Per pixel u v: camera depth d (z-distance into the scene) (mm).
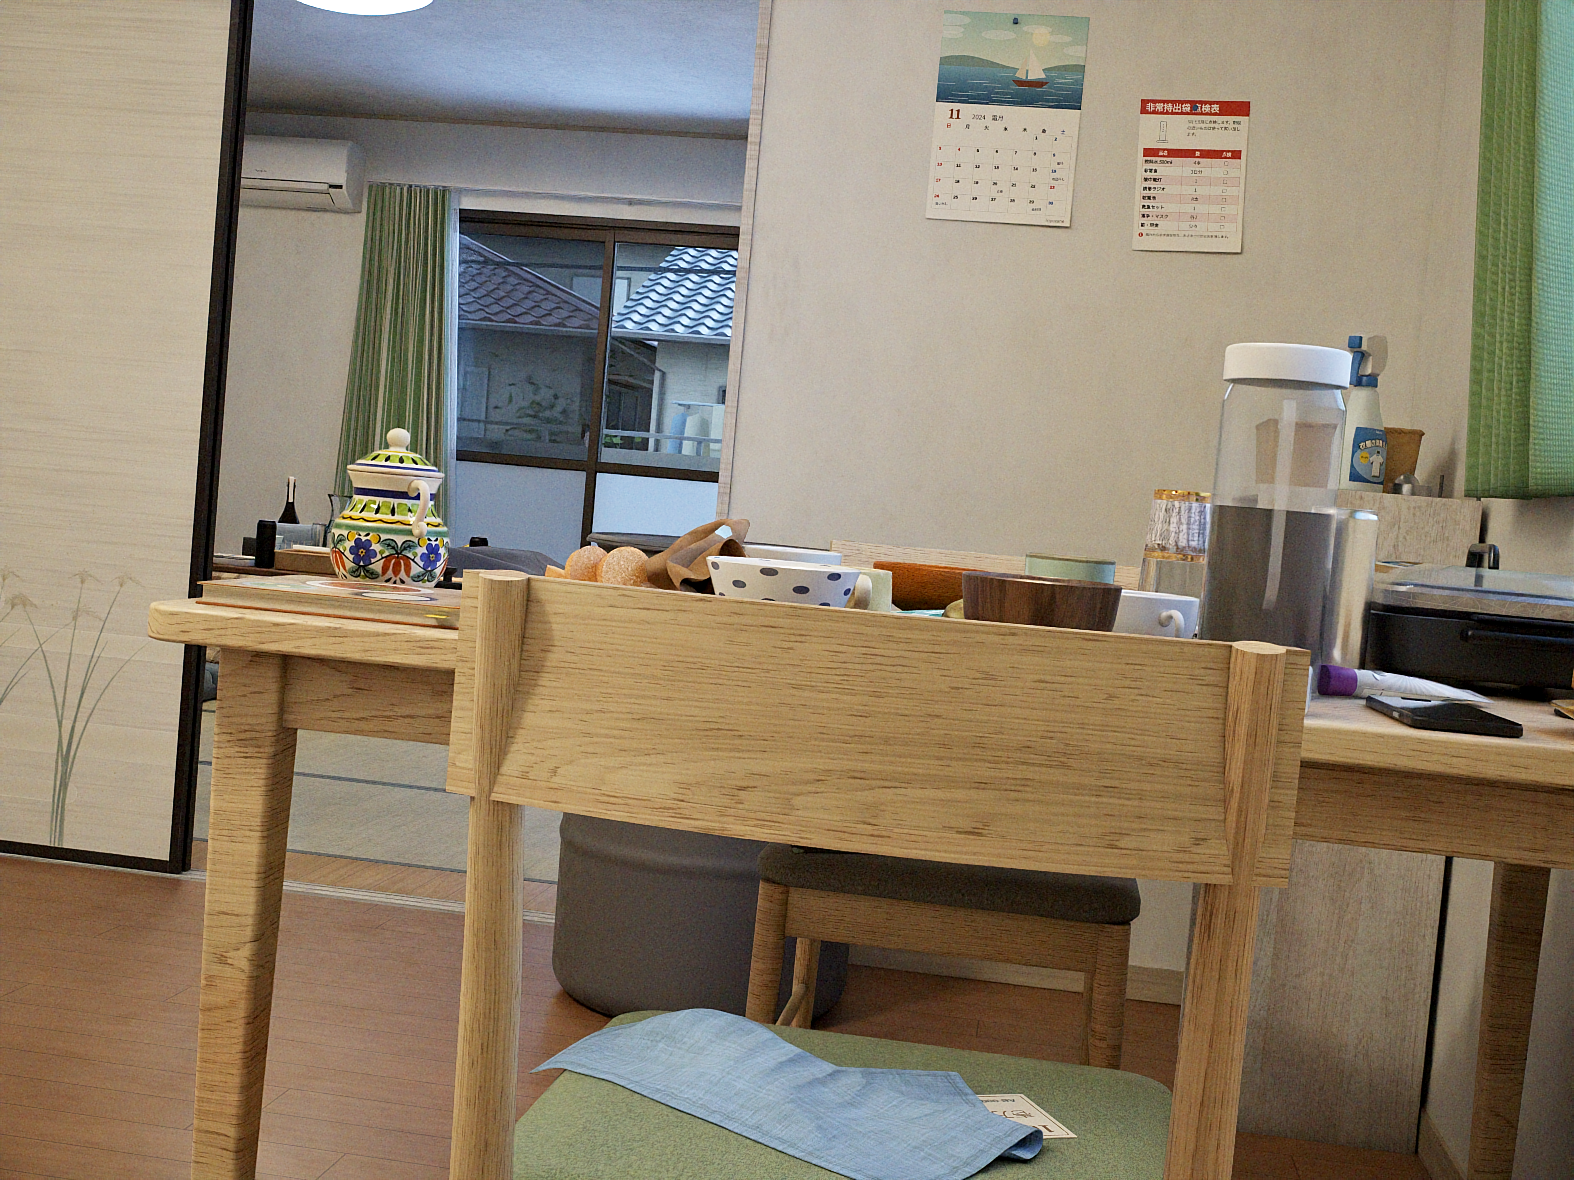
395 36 6748
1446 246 2882
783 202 3195
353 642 1265
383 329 8182
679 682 846
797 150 3188
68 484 3446
